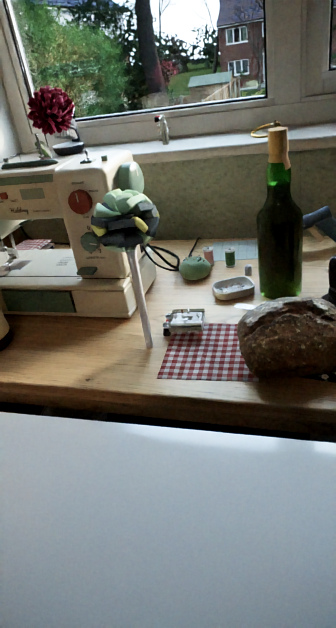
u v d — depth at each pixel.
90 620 0.344
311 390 0.620
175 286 0.950
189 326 0.761
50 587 0.371
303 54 1.114
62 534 0.411
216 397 0.636
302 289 0.862
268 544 0.375
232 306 0.845
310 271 0.920
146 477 0.452
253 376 0.662
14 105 1.395
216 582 0.355
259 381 0.652
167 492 0.433
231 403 0.626
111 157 0.789
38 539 0.410
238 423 0.692
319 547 0.367
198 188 1.215
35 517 0.431
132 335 0.809
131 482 0.449
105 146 1.352
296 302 0.646
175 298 0.905
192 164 1.185
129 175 0.768
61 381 0.722
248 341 0.649
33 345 0.829
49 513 0.432
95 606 0.353
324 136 1.039
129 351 0.767
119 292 0.829
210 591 0.350
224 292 0.890
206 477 0.441
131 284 0.854
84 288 0.846
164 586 0.358
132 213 0.651
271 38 1.118
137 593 0.356
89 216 0.784
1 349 0.826
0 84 1.360
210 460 0.458
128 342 0.791
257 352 0.629
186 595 0.350
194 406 0.649
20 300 0.905
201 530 0.394
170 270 0.960
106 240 0.628
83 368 0.744
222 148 1.114
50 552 0.397
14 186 0.823
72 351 0.793
